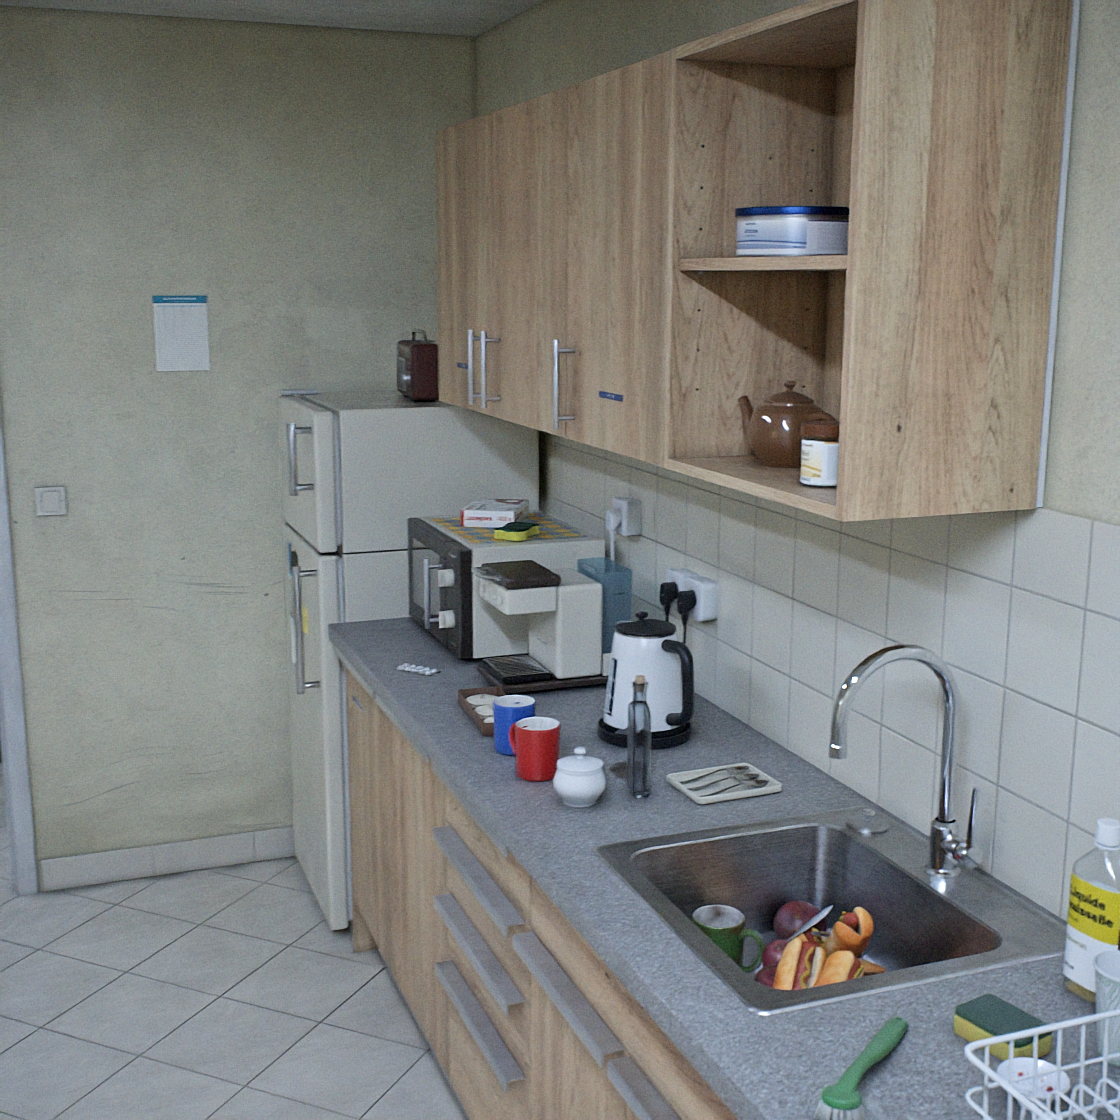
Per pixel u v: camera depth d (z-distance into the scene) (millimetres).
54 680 4001
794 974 1917
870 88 1701
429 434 3600
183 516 4042
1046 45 1778
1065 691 1892
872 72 1698
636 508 3169
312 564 3648
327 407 3643
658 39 2943
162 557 4043
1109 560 1798
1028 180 1807
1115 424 1781
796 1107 1490
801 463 1992
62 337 3834
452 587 3194
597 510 3426
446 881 2791
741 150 2230
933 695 2176
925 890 2033
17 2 3592
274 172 3950
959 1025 1627
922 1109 1487
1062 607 1887
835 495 1907
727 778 2422
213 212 3912
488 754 2586
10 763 3990
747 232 2109
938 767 2177
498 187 2993
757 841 2226
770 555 2631
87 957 3706
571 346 2657
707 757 2574
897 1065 1570
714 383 2292
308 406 3638
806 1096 1510
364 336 4130
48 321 3814
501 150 2958
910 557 2208
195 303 3939
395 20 3829
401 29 3969
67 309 3825
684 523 2971
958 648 2108
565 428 2719
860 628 2357
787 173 2266
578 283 2602
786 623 2591
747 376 2311
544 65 3574
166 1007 3454
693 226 2226
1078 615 1859
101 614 4012
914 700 2225
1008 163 1791
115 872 4160
